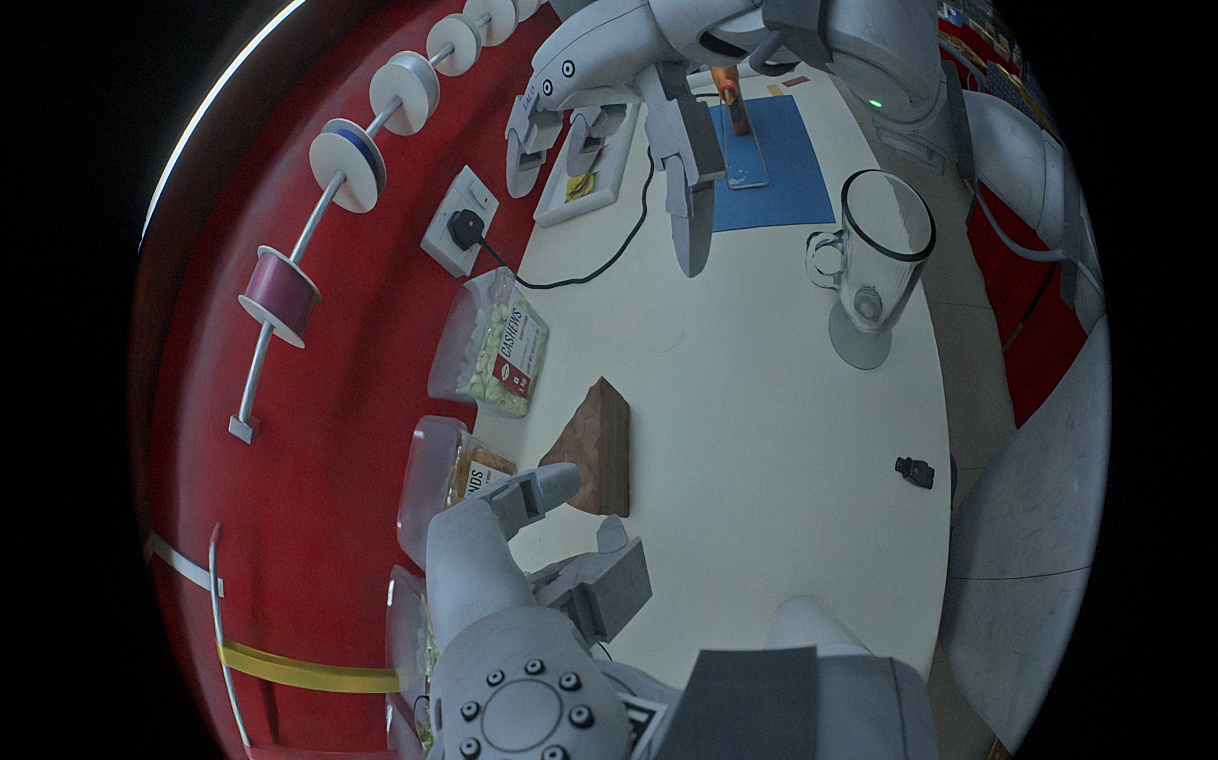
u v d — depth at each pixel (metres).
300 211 0.196
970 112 0.050
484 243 0.409
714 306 0.334
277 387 0.196
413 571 0.353
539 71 0.119
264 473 0.175
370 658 0.262
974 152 0.063
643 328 0.370
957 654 0.092
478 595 0.083
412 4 0.231
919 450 0.187
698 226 0.146
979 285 0.675
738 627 0.226
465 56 0.284
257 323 0.166
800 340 0.276
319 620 0.209
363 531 0.292
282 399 0.202
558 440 0.291
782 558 0.228
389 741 0.241
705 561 0.259
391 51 0.240
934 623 0.131
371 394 0.315
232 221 0.106
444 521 0.116
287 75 0.093
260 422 0.174
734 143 0.398
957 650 0.094
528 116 0.147
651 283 0.386
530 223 0.565
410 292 0.360
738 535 0.253
